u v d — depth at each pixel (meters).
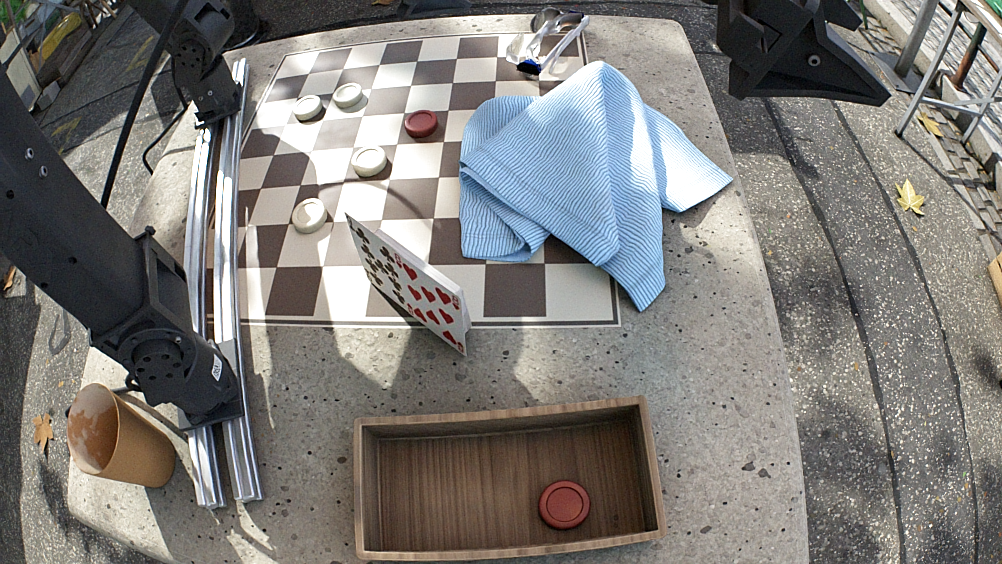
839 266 1.297
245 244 0.465
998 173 1.458
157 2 0.379
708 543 0.324
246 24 1.850
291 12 2.072
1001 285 1.191
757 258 0.449
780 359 0.398
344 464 0.360
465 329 0.409
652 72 0.584
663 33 0.631
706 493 0.344
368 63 0.605
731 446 0.361
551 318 0.421
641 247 0.430
